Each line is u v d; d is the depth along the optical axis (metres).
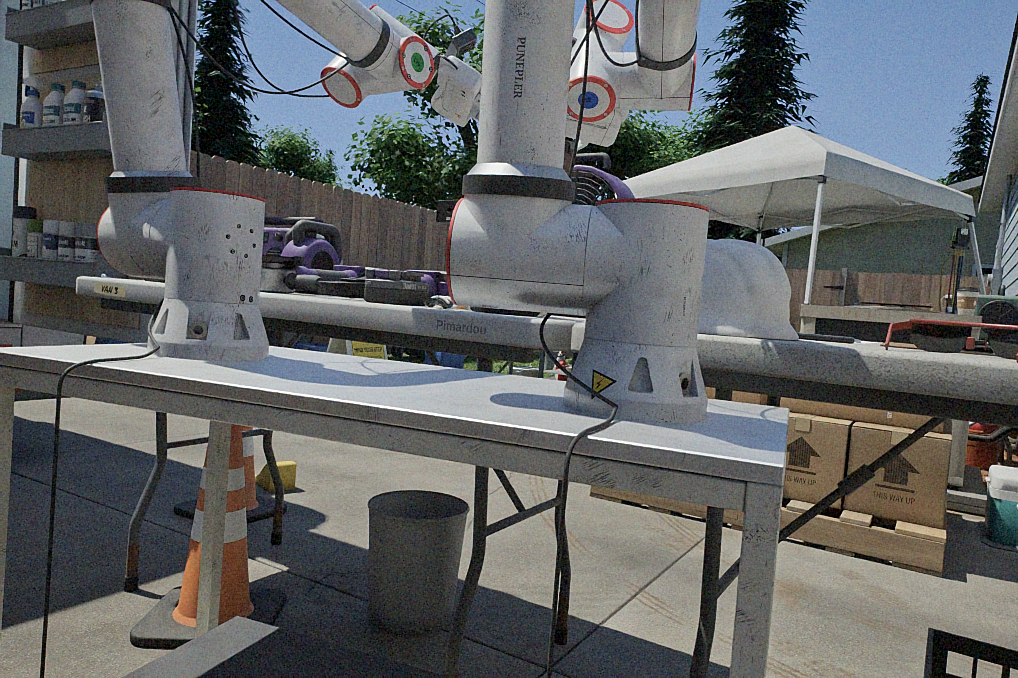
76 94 2.317
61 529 2.135
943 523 2.498
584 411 0.719
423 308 1.217
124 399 0.775
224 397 0.724
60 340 2.866
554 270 0.721
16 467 2.739
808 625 1.872
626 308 0.710
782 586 2.130
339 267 1.818
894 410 0.889
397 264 8.452
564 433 0.596
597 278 0.716
